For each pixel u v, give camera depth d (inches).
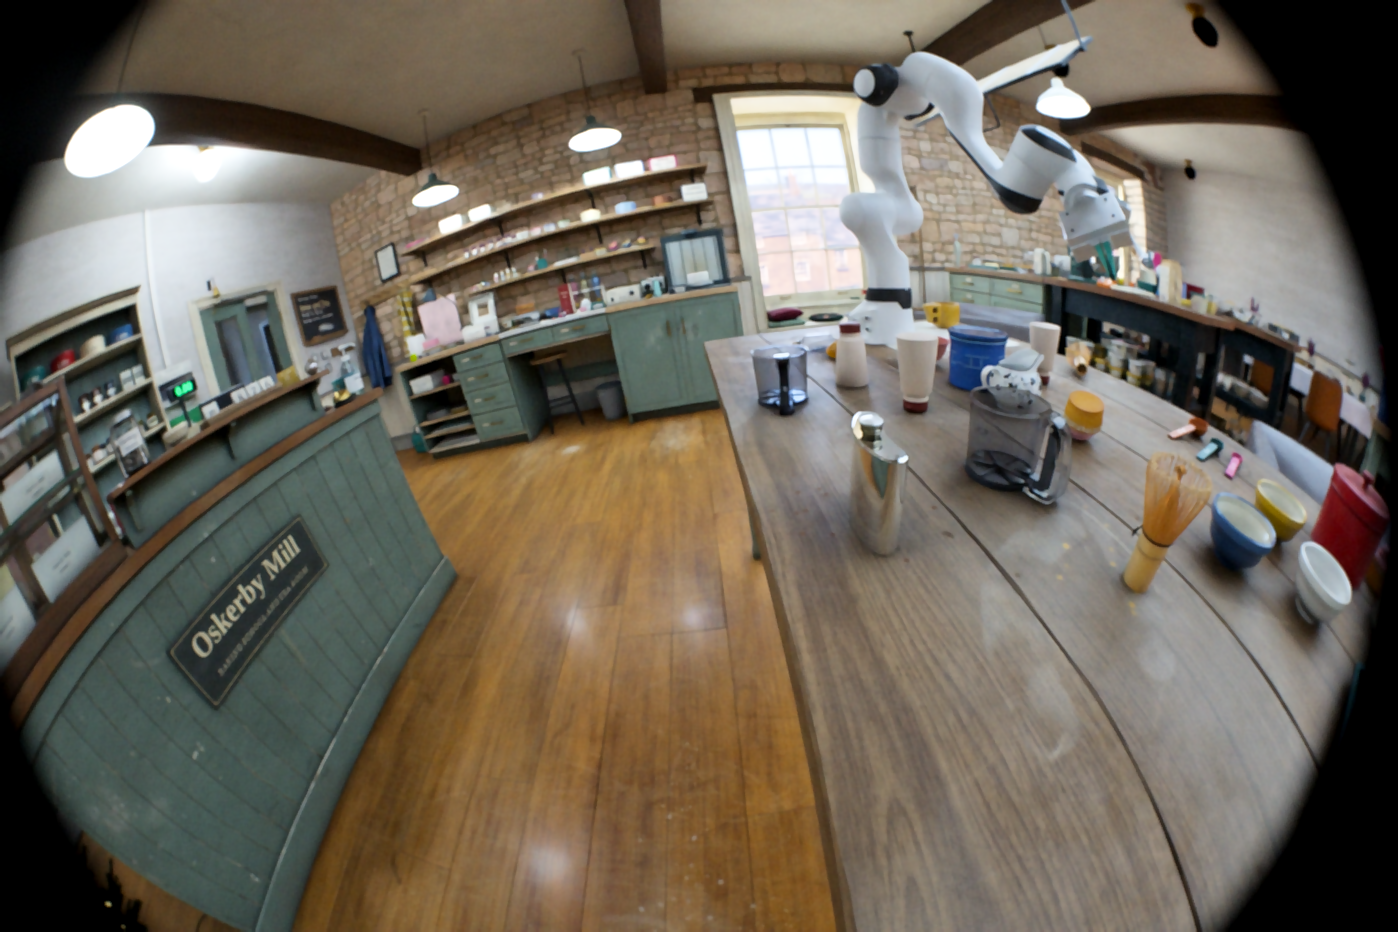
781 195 126.35
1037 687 6.14
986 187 103.44
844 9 54.66
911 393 20.00
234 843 10.59
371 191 105.51
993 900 2.76
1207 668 3.35
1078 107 40.39
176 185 29.53
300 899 12.91
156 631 13.13
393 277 122.97
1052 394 19.86
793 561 12.29
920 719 6.73
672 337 110.65
